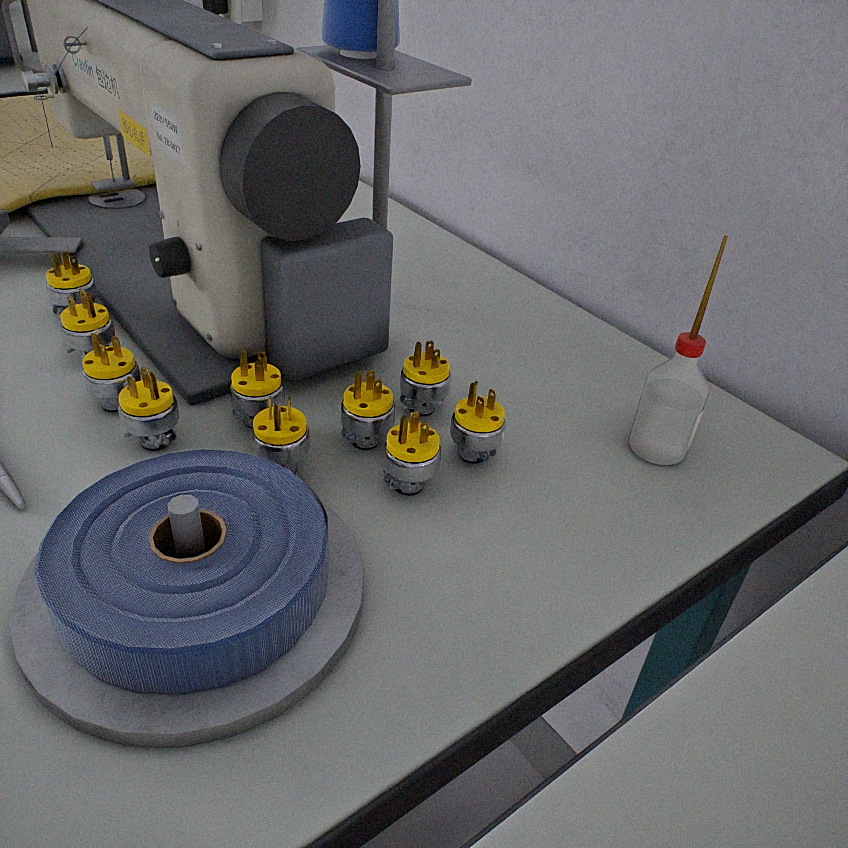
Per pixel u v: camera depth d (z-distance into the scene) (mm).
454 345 676
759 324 641
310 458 540
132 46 559
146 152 599
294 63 510
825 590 447
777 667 401
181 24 549
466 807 1135
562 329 712
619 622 443
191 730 359
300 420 506
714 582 499
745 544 506
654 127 659
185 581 386
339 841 344
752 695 386
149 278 710
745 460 573
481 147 837
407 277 775
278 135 479
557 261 802
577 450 568
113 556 397
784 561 699
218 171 507
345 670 404
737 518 521
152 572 389
